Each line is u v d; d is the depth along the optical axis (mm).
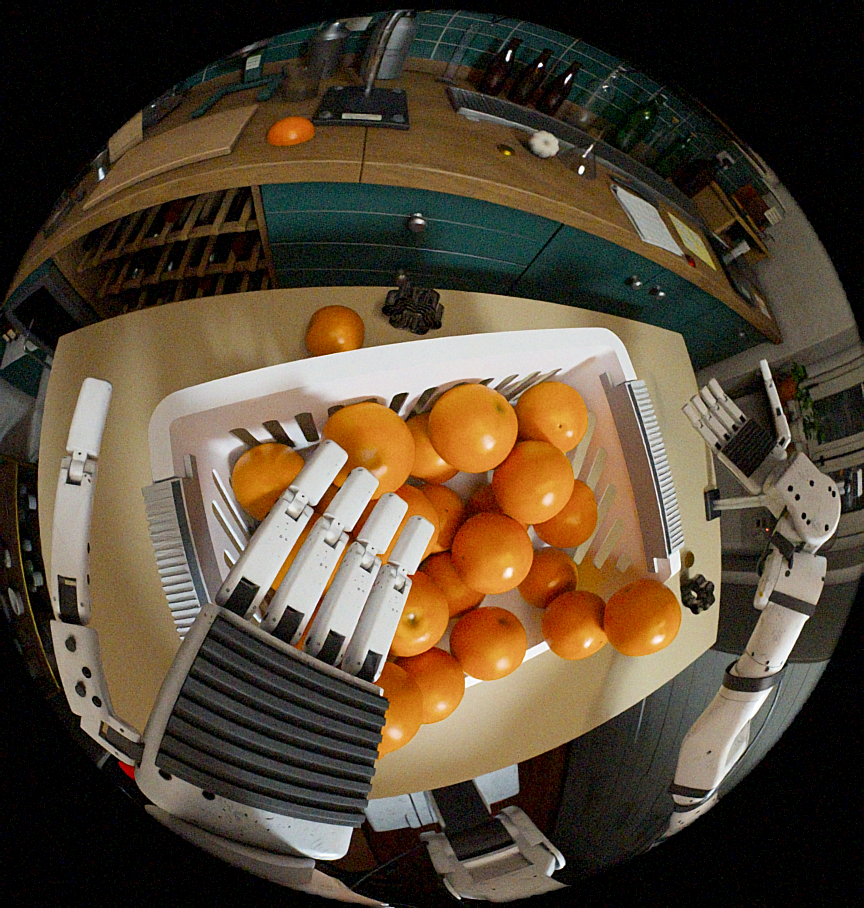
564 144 436
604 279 607
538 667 390
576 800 896
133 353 320
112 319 314
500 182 359
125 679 248
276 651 90
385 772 315
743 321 667
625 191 438
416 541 161
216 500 208
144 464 310
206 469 201
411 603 220
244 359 360
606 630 233
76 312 411
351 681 104
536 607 352
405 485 259
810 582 160
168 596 139
